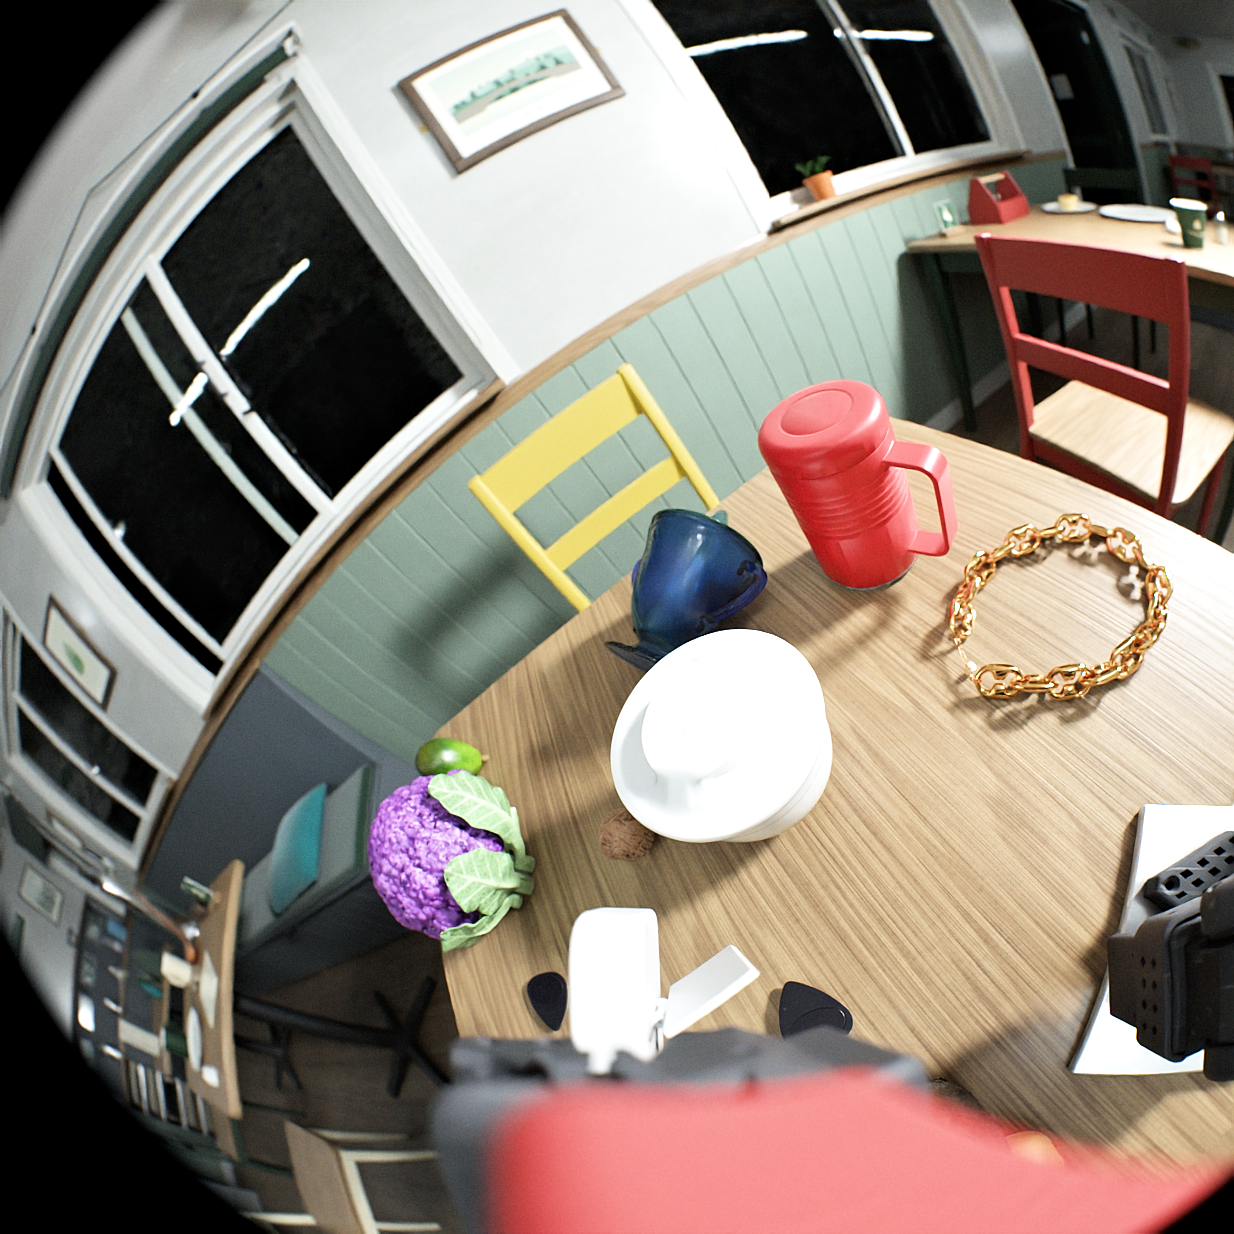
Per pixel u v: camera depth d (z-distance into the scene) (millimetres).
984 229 966
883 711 272
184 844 820
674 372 1088
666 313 1003
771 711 207
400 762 1219
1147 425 609
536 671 469
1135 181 785
